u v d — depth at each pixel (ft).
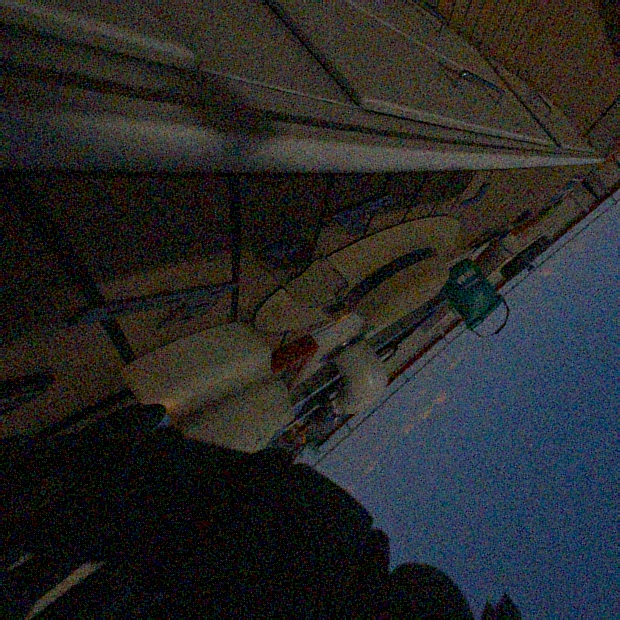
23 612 0.341
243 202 0.634
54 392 0.822
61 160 0.452
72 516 0.241
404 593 0.256
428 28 1.905
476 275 3.119
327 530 0.258
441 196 1.262
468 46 2.519
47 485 0.246
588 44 4.687
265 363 1.026
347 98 0.887
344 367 2.431
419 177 0.995
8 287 0.547
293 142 0.606
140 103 0.479
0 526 0.237
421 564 0.284
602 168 10.966
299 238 0.848
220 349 0.951
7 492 0.243
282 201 0.693
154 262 0.642
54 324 0.649
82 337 0.715
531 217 4.446
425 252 1.492
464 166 1.202
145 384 0.880
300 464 0.292
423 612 0.251
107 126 0.445
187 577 0.231
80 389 0.868
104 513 0.244
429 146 0.961
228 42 0.724
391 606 0.248
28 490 0.244
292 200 0.708
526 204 3.056
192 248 0.663
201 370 0.909
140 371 0.883
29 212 0.473
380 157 0.797
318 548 0.248
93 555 0.240
